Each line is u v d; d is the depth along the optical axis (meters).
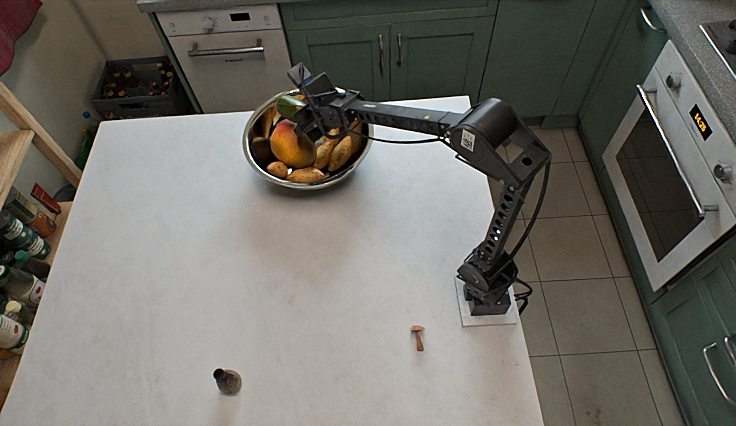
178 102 2.468
